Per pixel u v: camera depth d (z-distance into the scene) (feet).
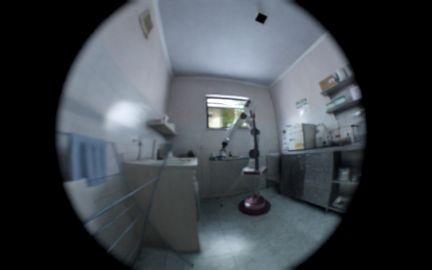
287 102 6.328
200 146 6.403
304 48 3.120
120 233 1.081
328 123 3.108
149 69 3.252
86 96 0.826
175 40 3.805
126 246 1.000
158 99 4.811
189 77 7.188
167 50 4.386
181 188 2.156
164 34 3.259
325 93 2.836
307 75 3.962
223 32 3.526
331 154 2.045
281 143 7.261
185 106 6.870
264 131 7.497
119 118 1.961
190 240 1.894
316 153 2.799
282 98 6.817
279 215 3.084
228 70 6.609
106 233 0.715
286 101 6.420
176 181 2.167
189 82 7.217
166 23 2.649
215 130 6.909
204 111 7.012
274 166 7.185
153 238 1.713
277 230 2.215
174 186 2.139
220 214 4.130
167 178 2.145
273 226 2.516
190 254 1.663
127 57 1.719
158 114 4.969
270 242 1.764
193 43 4.194
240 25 3.002
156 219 1.885
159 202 2.001
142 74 2.811
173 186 2.135
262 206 3.970
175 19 2.547
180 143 6.434
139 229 1.697
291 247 1.203
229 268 1.130
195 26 3.117
